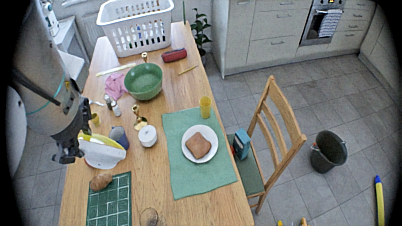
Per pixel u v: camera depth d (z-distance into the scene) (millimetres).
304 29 2229
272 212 1493
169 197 811
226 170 880
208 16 2423
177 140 977
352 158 1756
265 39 2185
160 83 1088
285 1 1916
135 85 1179
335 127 1981
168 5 1404
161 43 1428
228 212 776
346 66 2639
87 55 2248
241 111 2110
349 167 1701
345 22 2302
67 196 799
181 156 924
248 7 1866
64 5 1785
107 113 1086
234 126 1990
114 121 1051
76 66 275
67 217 745
